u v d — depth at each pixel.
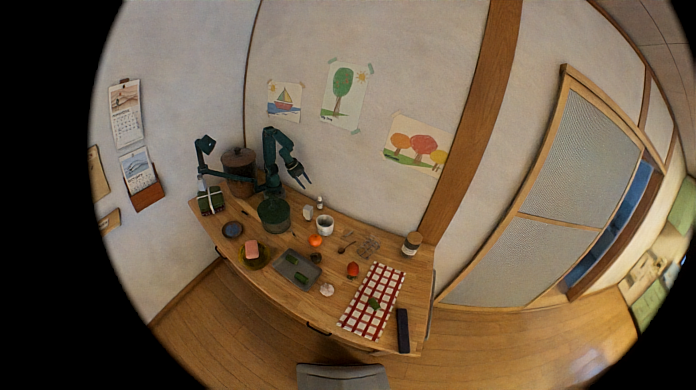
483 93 0.640
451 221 0.852
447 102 0.696
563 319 0.664
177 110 0.444
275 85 0.859
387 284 0.626
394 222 0.931
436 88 0.690
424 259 0.807
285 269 0.536
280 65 0.816
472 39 0.596
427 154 0.776
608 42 0.353
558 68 0.523
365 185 0.899
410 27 0.636
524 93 0.604
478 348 0.675
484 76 0.620
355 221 0.963
